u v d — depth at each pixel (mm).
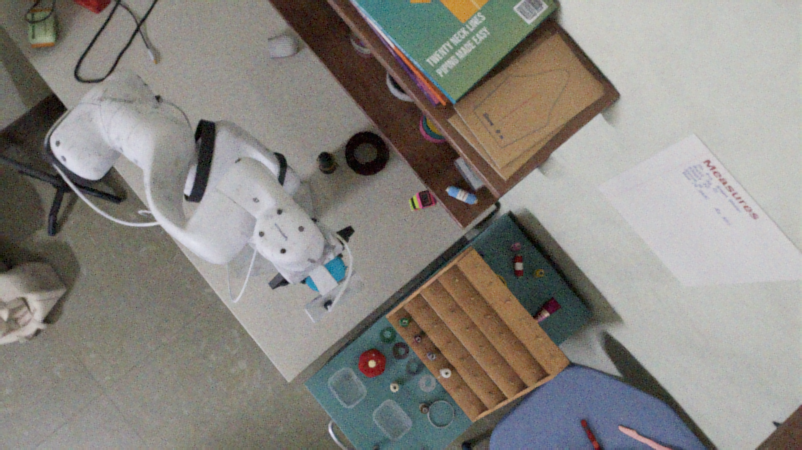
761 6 484
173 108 1451
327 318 1407
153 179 764
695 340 1057
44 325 2047
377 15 690
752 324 850
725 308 884
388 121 1021
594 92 721
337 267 1017
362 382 1363
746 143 608
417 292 1310
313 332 1401
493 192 716
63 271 2122
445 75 685
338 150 1458
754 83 545
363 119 1470
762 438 1111
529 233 1442
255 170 740
